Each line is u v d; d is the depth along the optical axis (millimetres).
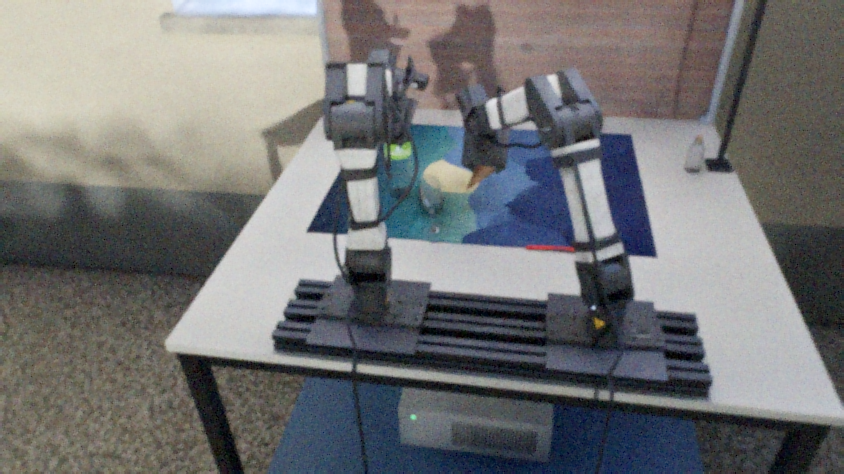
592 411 1881
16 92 2439
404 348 1115
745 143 2106
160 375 2377
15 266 2965
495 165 1437
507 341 1162
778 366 1113
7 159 2636
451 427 1730
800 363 1117
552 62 1889
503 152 1438
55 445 2135
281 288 1333
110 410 2249
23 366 2439
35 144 2569
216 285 1348
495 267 1366
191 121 2391
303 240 1472
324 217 1546
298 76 2218
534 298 1280
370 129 972
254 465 2046
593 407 1121
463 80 1969
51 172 2640
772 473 1174
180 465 2055
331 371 1188
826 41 1888
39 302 2746
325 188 1660
